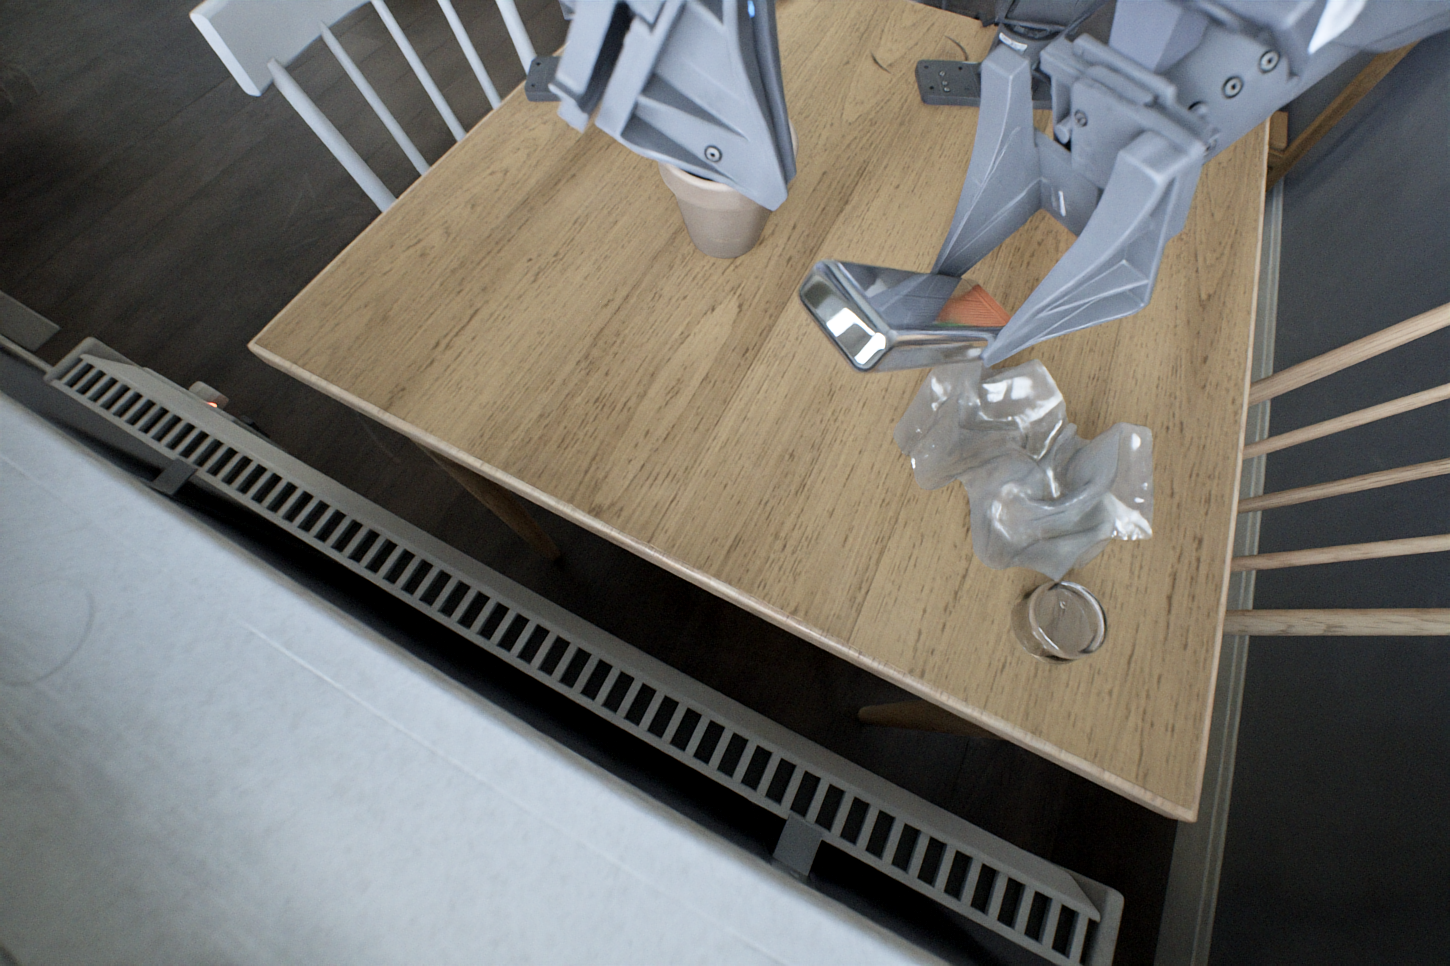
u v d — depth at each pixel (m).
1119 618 0.376
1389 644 0.757
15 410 0.321
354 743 0.250
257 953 0.217
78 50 1.887
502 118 0.584
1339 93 1.427
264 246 1.491
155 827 0.234
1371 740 0.725
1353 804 0.711
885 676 0.371
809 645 1.080
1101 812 0.964
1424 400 0.499
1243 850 0.829
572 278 0.493
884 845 0.430
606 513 0.403
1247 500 0.612
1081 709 0.352
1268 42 0.153
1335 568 0.891
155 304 1.406
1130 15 0.195
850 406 0.442
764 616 0.388
